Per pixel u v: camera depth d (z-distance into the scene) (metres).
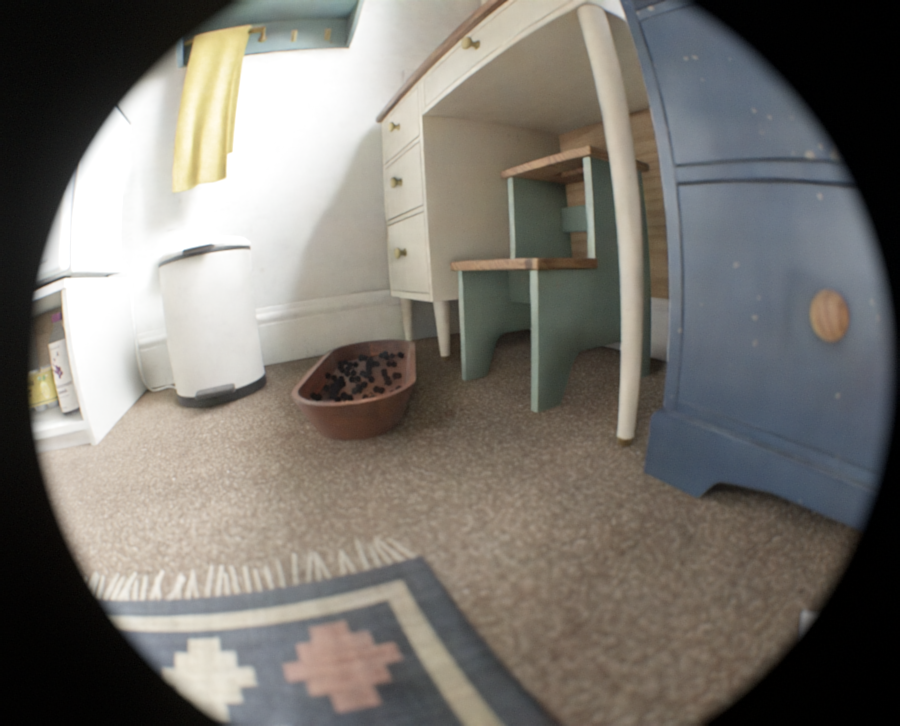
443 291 0.927
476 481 0.442
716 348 0.322
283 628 0.219
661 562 0.272
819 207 0.187
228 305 0.735
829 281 0.197
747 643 0.158
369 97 1.047
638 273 0.425
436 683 0.182
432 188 0.859
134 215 0.789
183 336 0.690
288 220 1.044
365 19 0.937
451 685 0.180
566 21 0.374
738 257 0.279
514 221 0.800
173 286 0.661
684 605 0.218
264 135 0.933
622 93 0.363
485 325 0.816
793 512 0.274
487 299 0.806
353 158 1.085
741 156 0.241
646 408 0.603
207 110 0.734
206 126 0.749
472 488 0.428
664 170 0.326
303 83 0.933
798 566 0.204
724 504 0.326
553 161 0.646
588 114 0.786
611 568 0.279
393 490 0.430
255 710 0.137
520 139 0.930
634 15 0.262
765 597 0.191
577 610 0.241
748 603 0.194
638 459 0.450
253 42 0.782
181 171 0.768
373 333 1.223
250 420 0.654
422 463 0.491
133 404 0.765
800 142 0.179
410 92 0.830
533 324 0.602
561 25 0.388
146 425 0.625
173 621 0.193
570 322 0.625
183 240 0.898
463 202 0.901
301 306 1.111
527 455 0.493
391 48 1.020
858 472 0.180
